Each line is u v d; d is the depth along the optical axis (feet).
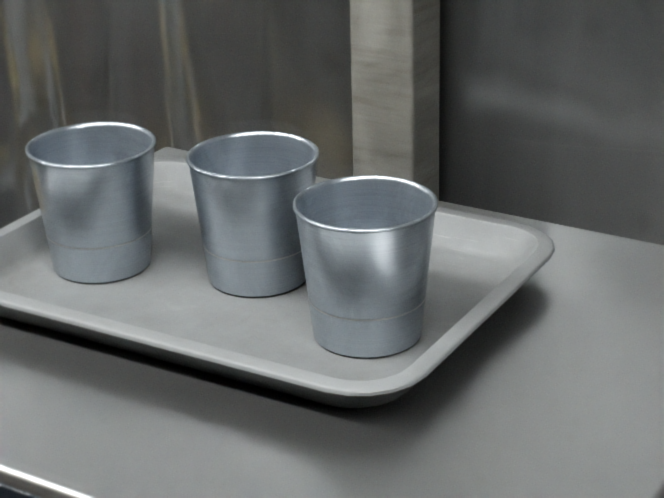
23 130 4.308
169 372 2.461
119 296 2.708
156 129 4.020
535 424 2.280
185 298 2.694
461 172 3.439
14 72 4.258
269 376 2.308
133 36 3.924
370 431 2.273
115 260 2.739
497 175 3.410
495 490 2.117
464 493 2.112
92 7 3.968
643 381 2.393
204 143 2.728
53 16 4.015
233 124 3.797
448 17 3.306
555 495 2.101
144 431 2.290
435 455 2.206
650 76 3.156
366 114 3.331
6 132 4.358
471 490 2.118
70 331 2.563
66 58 4.045
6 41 4.231
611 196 3.280
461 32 3.304
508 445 2.226
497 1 3.236
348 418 2.310
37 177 2.694
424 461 2.191
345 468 2.180
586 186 3.300
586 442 2.228
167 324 2.600
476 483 2.134
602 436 2.243
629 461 2.177
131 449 2.243
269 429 2.286
